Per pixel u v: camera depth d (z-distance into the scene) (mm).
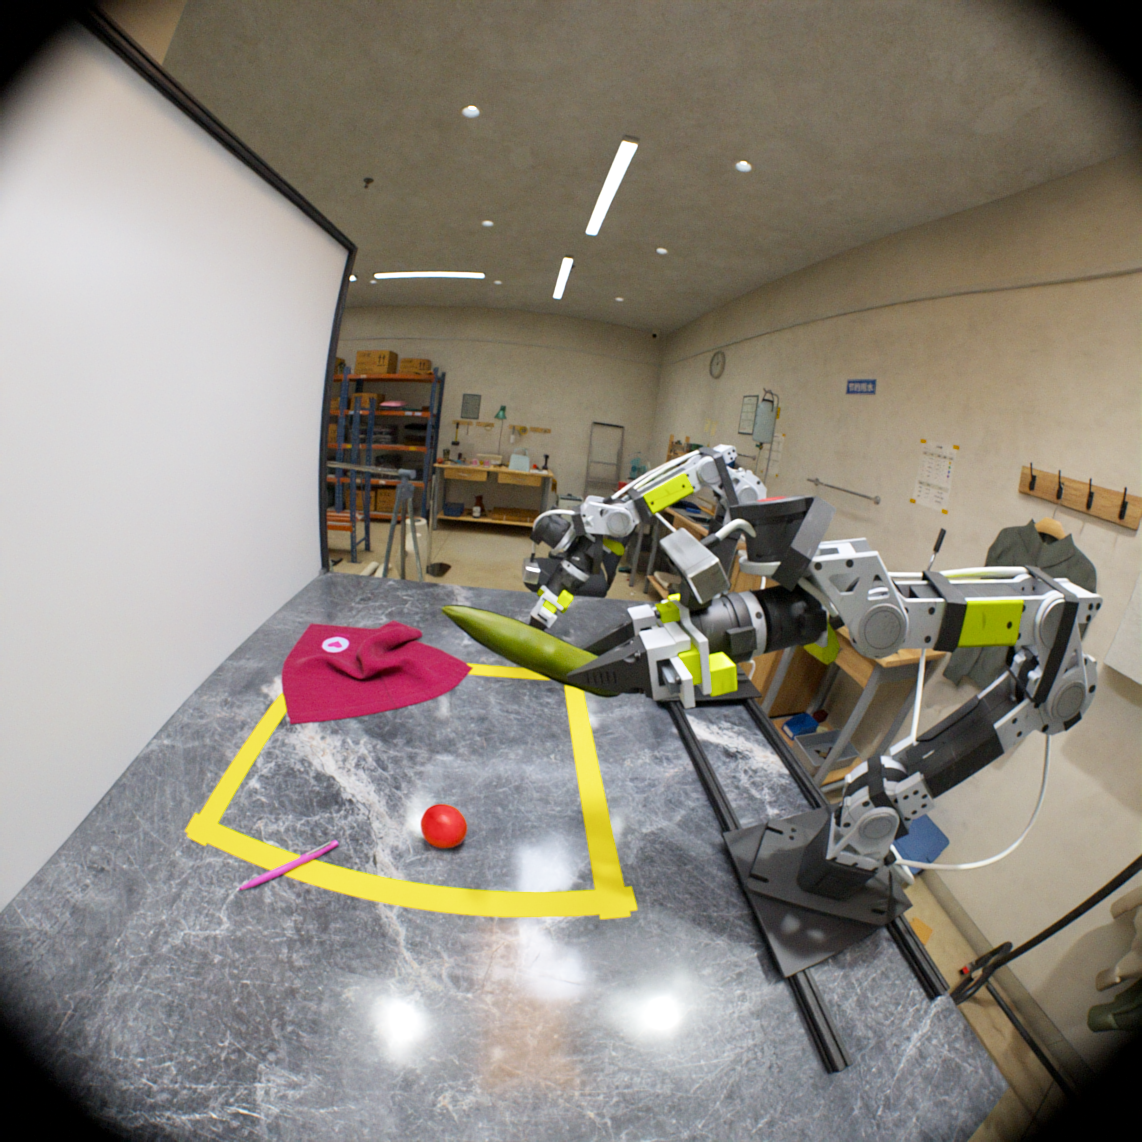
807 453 2149
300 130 737
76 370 157
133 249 164
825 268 1723
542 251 2614
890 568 1480
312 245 579
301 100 557
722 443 3272
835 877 272
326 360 849
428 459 4464
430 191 1609
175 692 404
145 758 285
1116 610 359
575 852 399
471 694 676
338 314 811
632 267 2745
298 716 508
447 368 4593
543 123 1013
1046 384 566
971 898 535
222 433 509
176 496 412
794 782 521
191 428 419
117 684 269
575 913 314
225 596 577
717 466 646
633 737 624
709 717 691
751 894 312
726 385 3191
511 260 2837
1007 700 189
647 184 1477
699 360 3744
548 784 506
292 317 627
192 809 268
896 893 255
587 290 3493
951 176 514
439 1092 93
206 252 295
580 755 571
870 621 245
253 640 656
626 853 402
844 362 1740
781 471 2426
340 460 4297
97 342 174
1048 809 421
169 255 227
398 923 259
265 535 720
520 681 738
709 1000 199
